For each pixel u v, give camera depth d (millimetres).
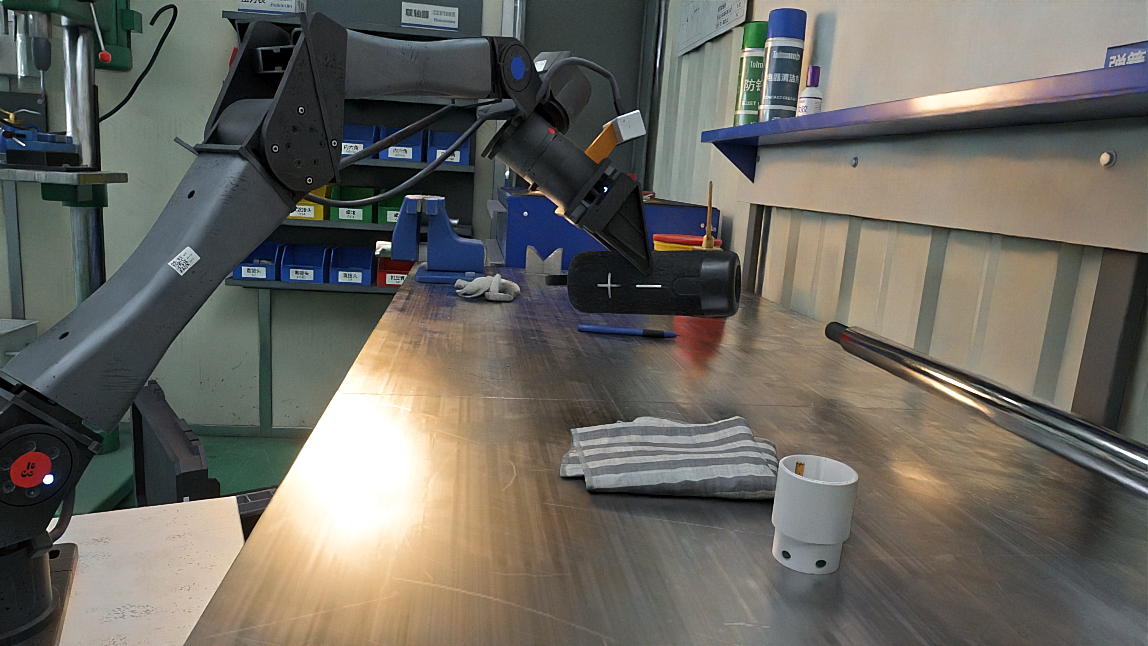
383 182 2612
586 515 464
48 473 421
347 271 2474
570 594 374
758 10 1535
